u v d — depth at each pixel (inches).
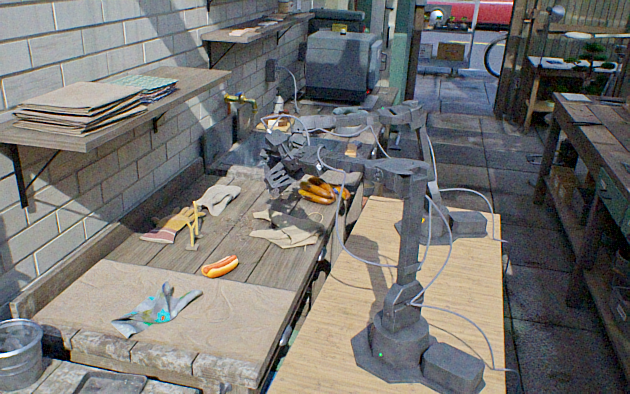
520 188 182.67
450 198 172.78
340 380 46.71
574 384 97.66
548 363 102.57
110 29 64.40
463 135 236.52
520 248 143.90
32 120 48.36
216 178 90.34
